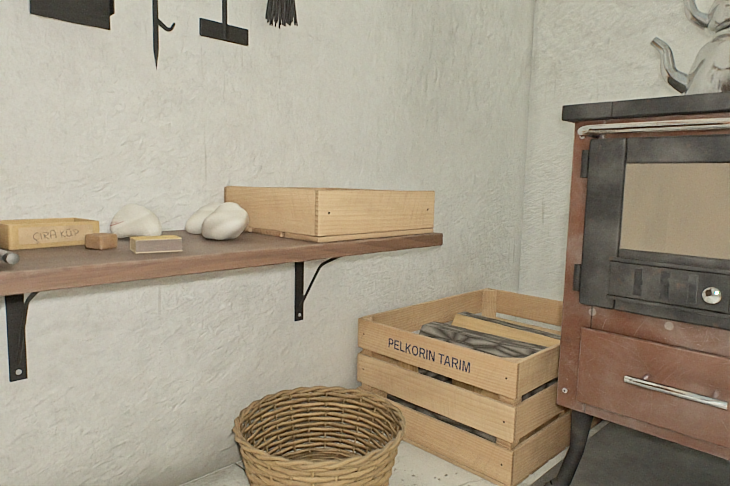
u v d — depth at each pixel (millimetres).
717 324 734
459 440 1032
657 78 1433
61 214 778
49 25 744
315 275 1056
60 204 776
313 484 816
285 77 1031
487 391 1087
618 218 818
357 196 813
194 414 962
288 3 946
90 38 782
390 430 998
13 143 728
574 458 930
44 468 794
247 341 1028
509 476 958
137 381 882
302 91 1063
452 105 1414
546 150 1667
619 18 1491
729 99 708
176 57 876
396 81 1253
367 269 1245
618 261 816
